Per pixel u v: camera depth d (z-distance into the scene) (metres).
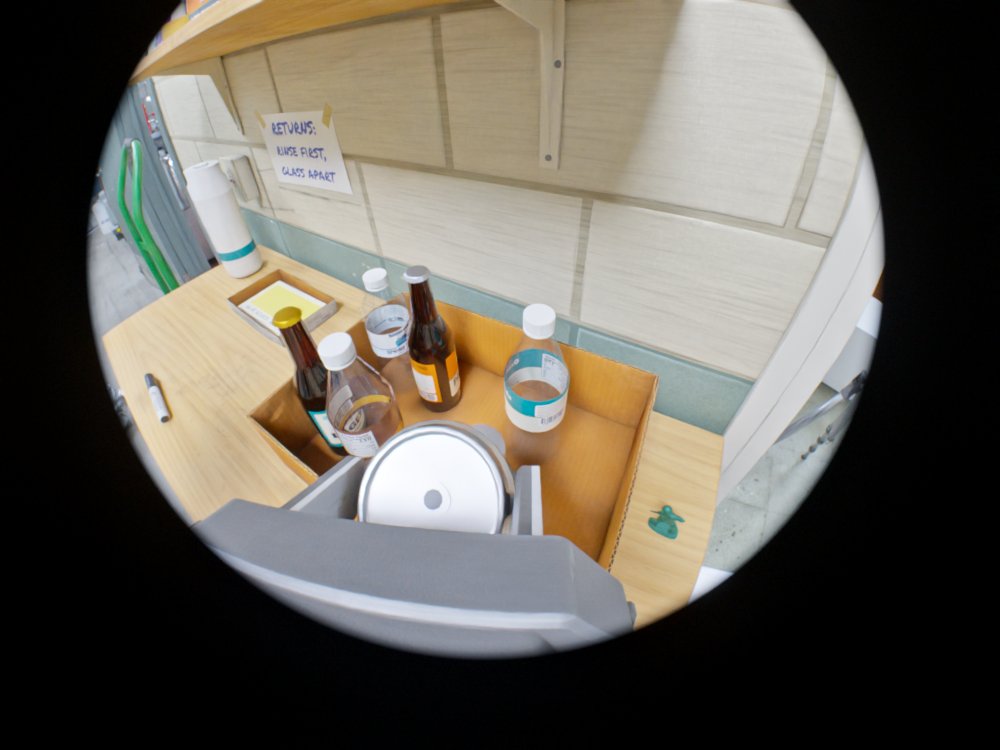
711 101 0.284
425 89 0.436
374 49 0.445
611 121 0.340
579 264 0.447
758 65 0.250
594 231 0.410
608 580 0.068
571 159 0.382
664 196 0.348
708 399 0.438
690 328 0.404
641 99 0.315
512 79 0.371
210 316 0.707
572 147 0.374
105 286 2.464
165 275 0.857
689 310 0.394
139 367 0.578
